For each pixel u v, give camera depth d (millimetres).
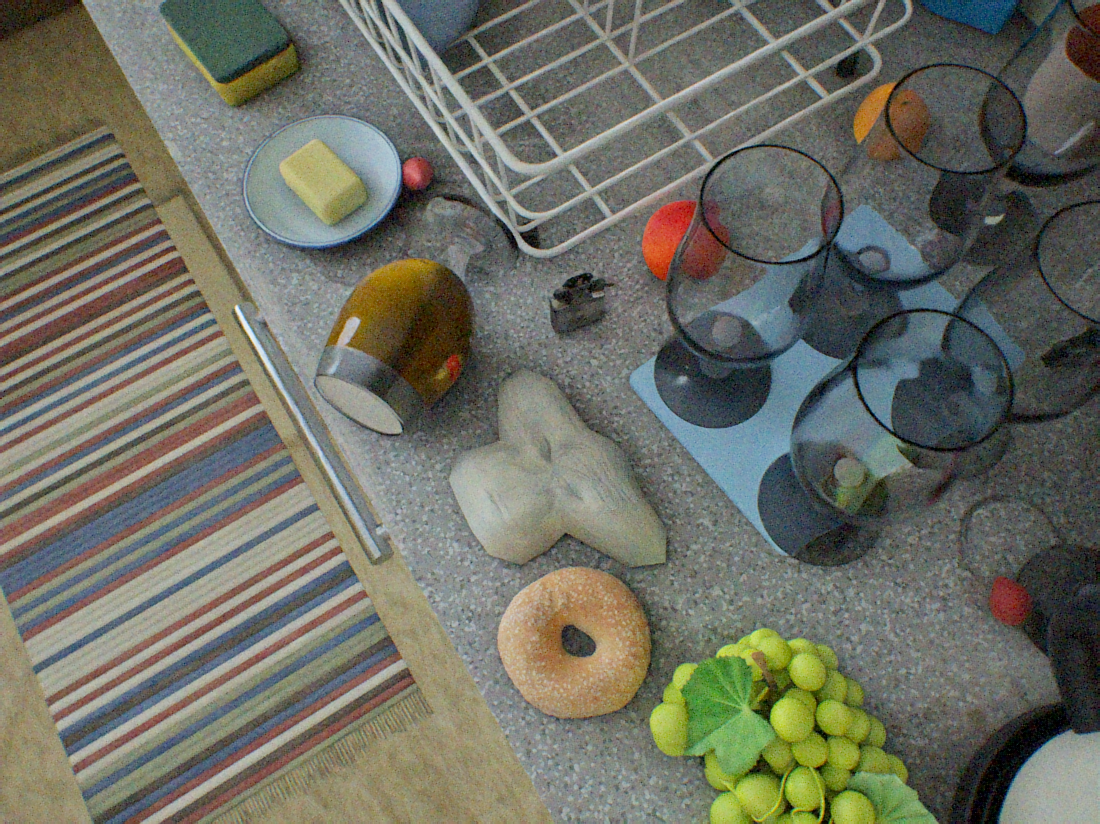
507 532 535
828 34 703
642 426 584
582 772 506
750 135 669
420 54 645
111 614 1452
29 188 1775
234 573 1473
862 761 455
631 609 516
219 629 1439
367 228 622
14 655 1438
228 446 1557
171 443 1562
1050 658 464
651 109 524
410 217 649
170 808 1341
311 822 1334
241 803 1343
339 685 1401
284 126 658
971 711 513
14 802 1355
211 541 1494
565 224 644
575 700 496
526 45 707
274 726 1381
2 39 1933
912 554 547
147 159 1802
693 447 572
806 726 432
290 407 830
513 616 515
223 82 666
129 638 1437
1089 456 568
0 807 1353
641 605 540
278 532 1497
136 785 1354
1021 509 556
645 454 576
